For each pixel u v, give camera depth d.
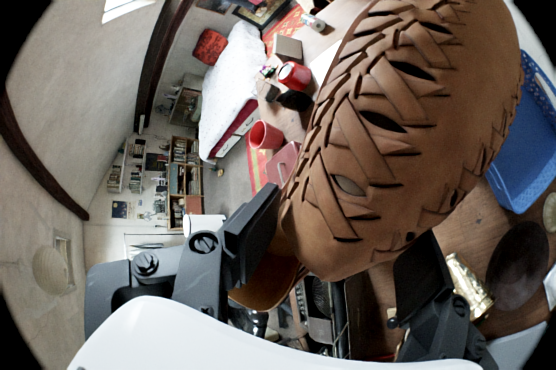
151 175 3.236
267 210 0.074
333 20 0.516
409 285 0.064
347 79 0.055
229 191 2.671
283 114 0.711
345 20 0.476
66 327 0.601
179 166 3.463
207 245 0.055
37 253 0.392
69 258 1.301
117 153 2.784
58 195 1.020
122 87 1.687
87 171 1.774
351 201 0.056
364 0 0.400
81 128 1.207
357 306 0.346
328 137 0.062
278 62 0.759
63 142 0.946
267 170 0.646
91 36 0.545
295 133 0.656
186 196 3.291
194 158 3.649
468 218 0.255
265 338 1.631
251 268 0.074
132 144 2.950
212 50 2.314
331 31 0.528
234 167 2.593
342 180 0.121
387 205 0.050
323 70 0.559
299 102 0.594
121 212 2.636
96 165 2.030
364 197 0.054
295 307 0.607
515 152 0.157
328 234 0.062
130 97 2.117
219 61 2.426
